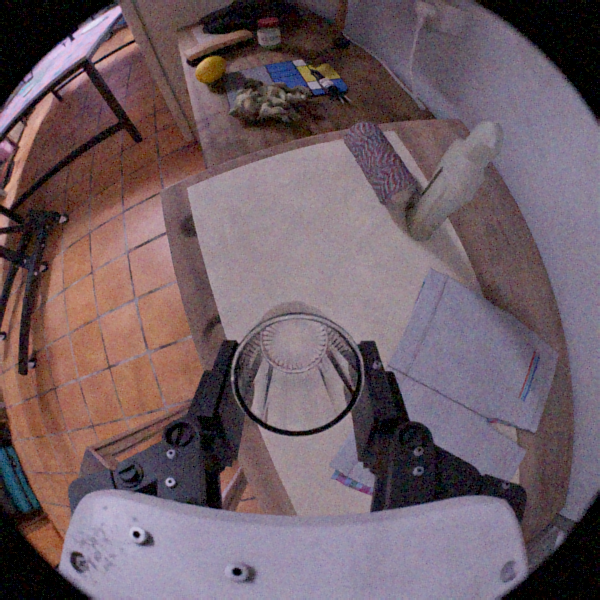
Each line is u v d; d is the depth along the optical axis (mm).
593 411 215
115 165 1301
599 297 200
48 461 1025
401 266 292
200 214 305
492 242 297
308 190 307
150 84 1435
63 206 1277
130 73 1503
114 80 1505
